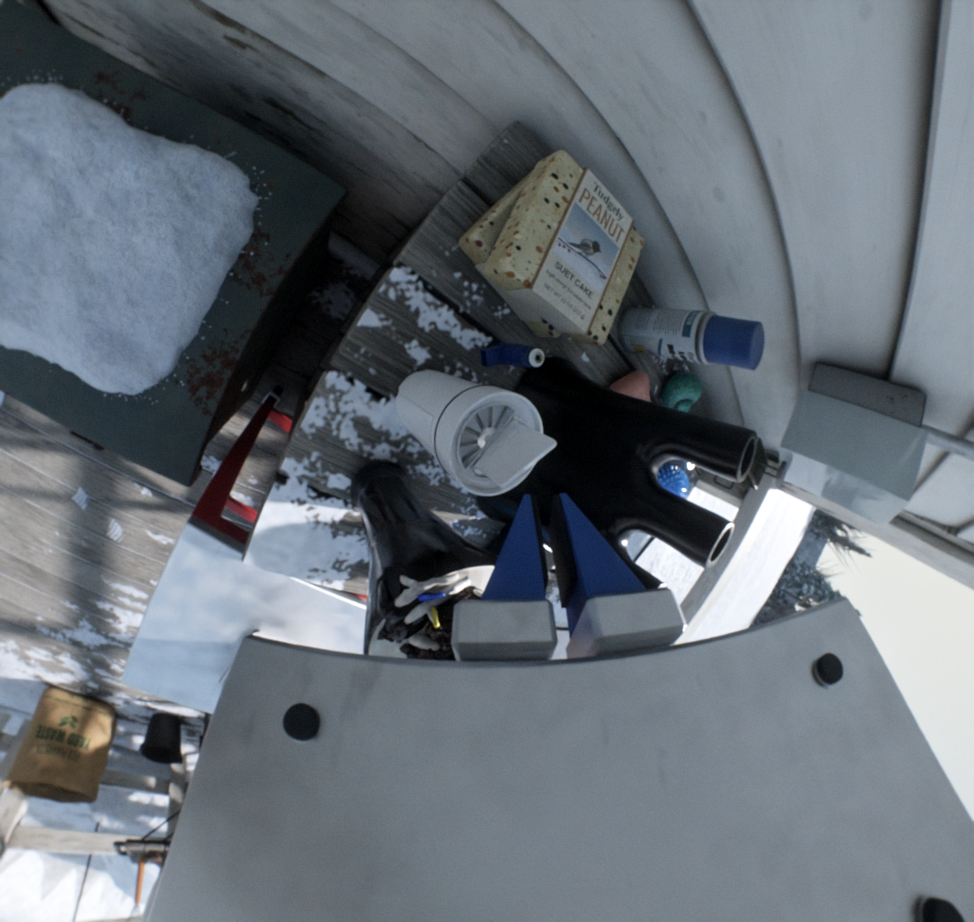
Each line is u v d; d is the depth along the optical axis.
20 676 0.468
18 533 0.457
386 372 0.233
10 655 0.442
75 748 0.463
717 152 0.139
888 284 0.112
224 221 0.243
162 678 0.236
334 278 0.795
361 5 0.108
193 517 0.228
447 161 0.301
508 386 0.287
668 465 0.423
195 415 0.316
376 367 0.228
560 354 0.301
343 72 0.191
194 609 0.239
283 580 0.278
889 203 0.073
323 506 0.246
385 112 0.244
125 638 0.760
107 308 0.198
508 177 0.212
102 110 0.105
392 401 0.243
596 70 0.125
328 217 0.311
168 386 0.288
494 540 0.342
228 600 0.256
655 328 0.283
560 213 0.181
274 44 0.155
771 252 0.185
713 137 0.130
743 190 0.154
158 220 0.195
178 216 0.208
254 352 0.455
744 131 0.112
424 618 0.111
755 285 0.228
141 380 0.261
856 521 0.359
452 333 0.245
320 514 0.247
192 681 0.257
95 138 0.112
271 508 0.225
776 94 0.072
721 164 0.146
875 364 0.174
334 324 0.846
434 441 0.165
